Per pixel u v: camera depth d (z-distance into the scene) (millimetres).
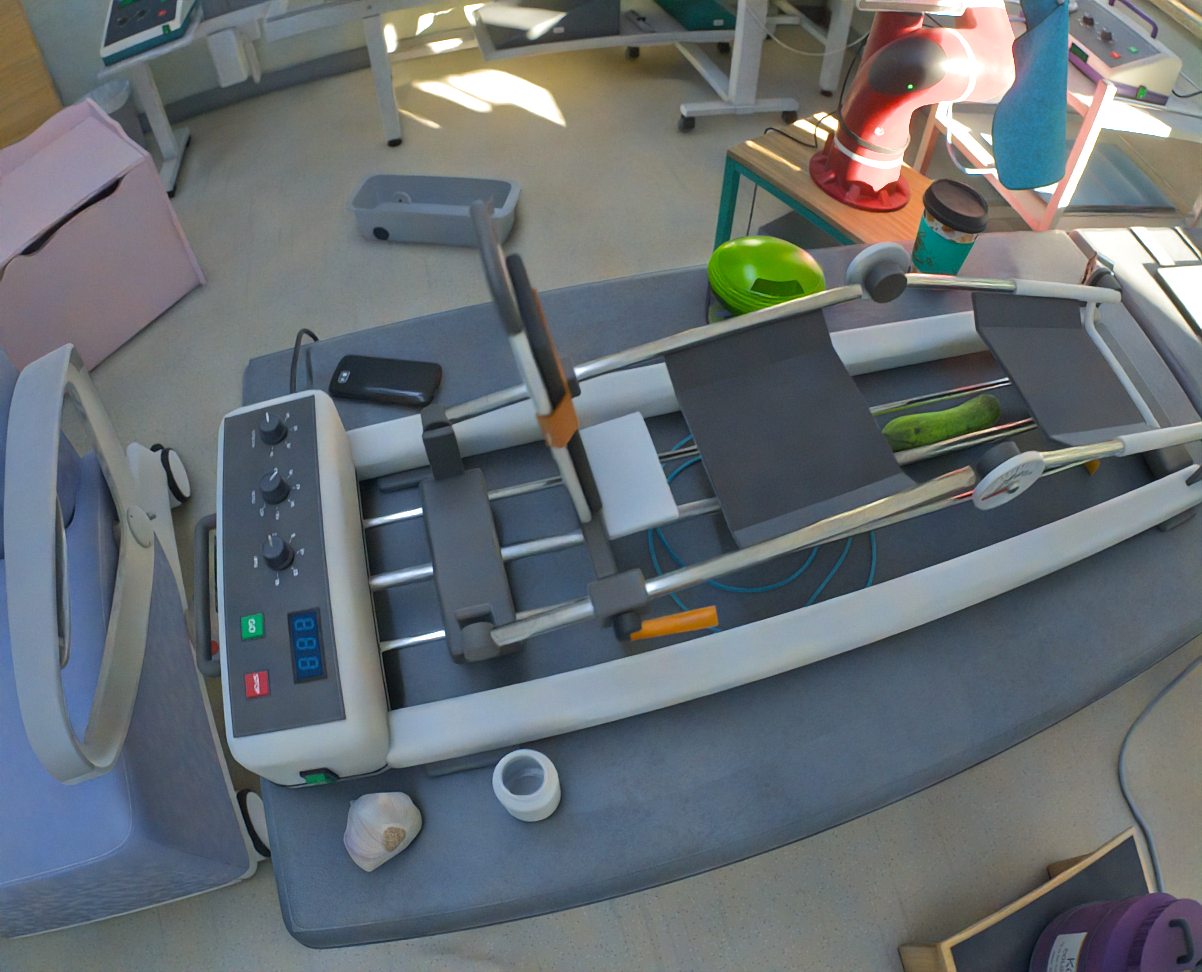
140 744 761
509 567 683
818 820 559
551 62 2398
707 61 2223
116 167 1424
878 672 617
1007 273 899
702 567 521
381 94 1941
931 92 998
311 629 515
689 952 999
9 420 732
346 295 1756
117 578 858
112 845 651
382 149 2111
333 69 2414
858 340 752
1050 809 1067
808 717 600
